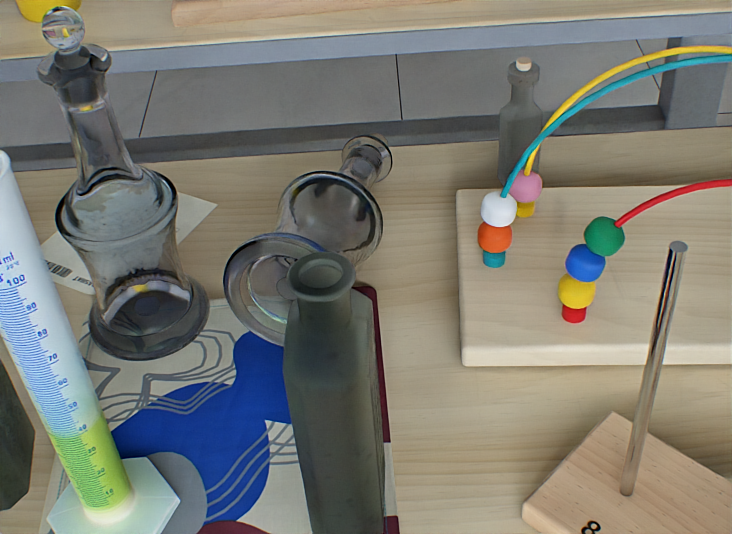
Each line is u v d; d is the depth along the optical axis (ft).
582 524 1.719
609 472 1.796
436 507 1.834
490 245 2.147
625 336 2.029
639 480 1.779
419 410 2.010
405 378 2.076
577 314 2.048
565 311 2.058
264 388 2.065
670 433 1.927
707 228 2.265
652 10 2.794
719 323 2.040
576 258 1.948
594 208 2.343
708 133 2.666
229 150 4.376
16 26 2.956
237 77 7.707
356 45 2.820
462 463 1.905
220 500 1.862
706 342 2.003
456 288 2.271
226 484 1.889
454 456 1.919
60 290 2.348
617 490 1.766
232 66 7.839
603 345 2.016
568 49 7.730
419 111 7.194
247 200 2.564
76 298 2.323
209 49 2.815
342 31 2.808
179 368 2.122
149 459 1.944
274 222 2.490
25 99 7.665
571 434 1.940
